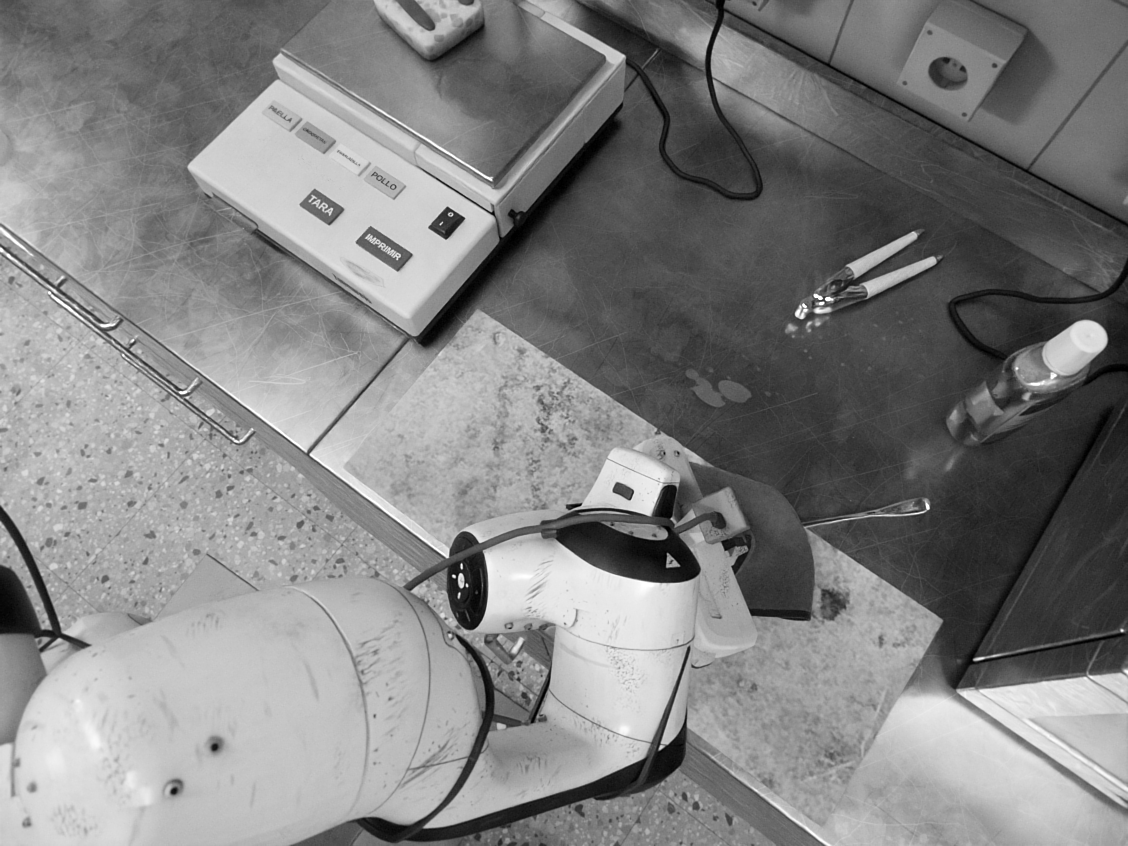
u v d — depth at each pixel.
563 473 0.929
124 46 1.138
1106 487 0.808
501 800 0.474
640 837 1.627
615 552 0.559
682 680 0.577
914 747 0.834
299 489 1.867
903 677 0.854
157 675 0.323
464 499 0.921
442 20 0.963
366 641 0.378
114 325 1.102
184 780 0.311
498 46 0.983
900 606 0.877
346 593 0.399
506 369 0.971
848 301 0.972
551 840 1.628
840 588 0.884
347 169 0.977
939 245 1.020
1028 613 0.789
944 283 1.003
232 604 0.372
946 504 0.915
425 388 0.965
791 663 0.860
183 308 1.006
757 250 1.021
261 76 1.118
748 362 0.973
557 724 0.572
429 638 0.404
